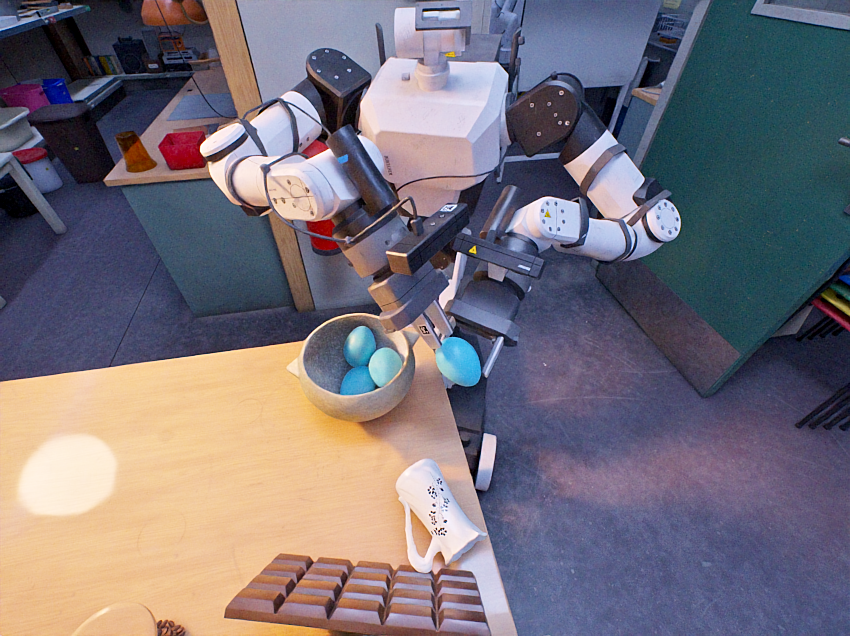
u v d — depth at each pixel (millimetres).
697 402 1697
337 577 470
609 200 709
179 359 796
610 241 662
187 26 5189
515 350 1918
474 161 705
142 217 1664
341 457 643
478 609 422
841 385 1752
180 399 727
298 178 425
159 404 719
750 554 1283
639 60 2665
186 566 534
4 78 3847
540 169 3376
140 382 755
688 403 1694
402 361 705
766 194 1326
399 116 685
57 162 3582
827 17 1096
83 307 2172
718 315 1570
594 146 670
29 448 660
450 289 1009
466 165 714
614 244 665
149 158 1667
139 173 1562
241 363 787
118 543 555
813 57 1144
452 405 1504
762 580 1231
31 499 600
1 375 1839
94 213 2912
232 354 804
